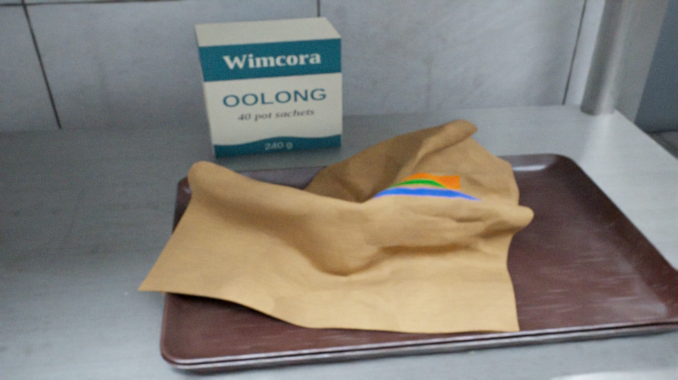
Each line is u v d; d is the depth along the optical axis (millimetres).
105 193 700
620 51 812
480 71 905
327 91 744
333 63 725
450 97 923
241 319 523
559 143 800
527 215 548
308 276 563
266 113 745
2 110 857
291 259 568
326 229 529
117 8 798
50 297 558
